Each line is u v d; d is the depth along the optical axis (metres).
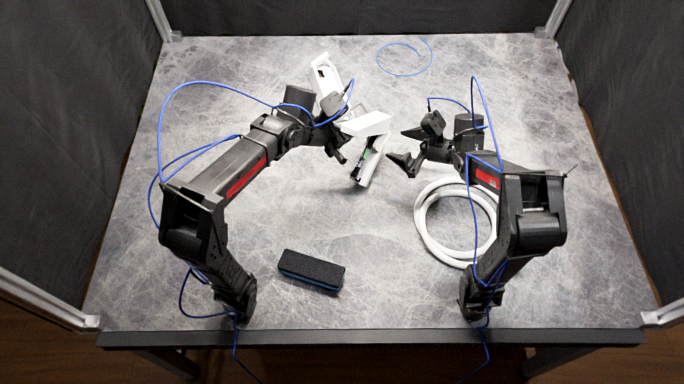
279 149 0.792
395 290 1.003
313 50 1.427
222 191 0.645
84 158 1.006
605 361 1.620
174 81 1.357
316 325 0.963
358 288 1.006
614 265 1.032
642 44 1.046
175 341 0.951
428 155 0.991
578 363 1.617
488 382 1.584
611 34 1.156
